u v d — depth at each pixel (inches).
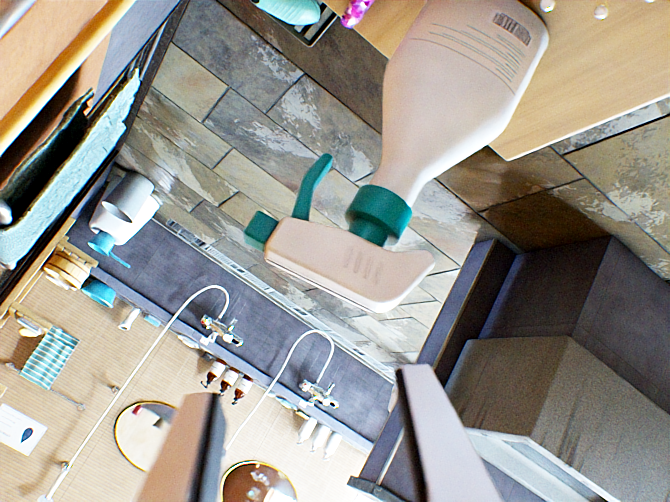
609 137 61.17
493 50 15.09
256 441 168.71
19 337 148.84
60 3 32.81
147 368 159.74
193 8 76.09
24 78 35.88
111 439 154.13
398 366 164.44
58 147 43.95
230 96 89.59
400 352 153.19
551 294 76.27
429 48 14.99
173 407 160.64
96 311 156.55
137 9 51.72
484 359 76.58
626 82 16.26
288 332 170.13
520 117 19.23
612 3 14.60
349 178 92.72
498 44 15.17
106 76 59.34
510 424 66.06
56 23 34.47
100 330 156.36
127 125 116.26
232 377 163.41
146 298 156.11
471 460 4.55
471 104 14.70
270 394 165.73
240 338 158.54
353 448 179.88
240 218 128.89
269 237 13.66
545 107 18.38
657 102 54.88
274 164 100.85
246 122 93.63
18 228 38.38
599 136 61.58
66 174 40.67
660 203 65.32
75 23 37.86
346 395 174.67
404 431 5.19
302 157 94.28
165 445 5.13
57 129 38.91
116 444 154.45
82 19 38.67
